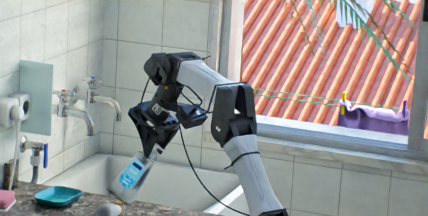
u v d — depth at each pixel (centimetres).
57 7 367.3
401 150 379.9
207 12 388.5
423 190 376.5
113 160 403.8
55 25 367.6
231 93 292.6
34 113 350.9
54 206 331.5
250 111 295.4
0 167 347.5
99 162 397.7
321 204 388.2
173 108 315.2
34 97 349.9
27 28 351.1
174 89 308.8
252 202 288.8
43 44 361.8
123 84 402.8
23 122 352.7
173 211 335.4
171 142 401.2
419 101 375.7
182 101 397.1
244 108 295.5
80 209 332.5
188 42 392.6
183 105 313.7
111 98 382.7
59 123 378.9
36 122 351.3
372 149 382.9
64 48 375.4
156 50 396.7
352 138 391.4
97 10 394.4
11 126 349.7
